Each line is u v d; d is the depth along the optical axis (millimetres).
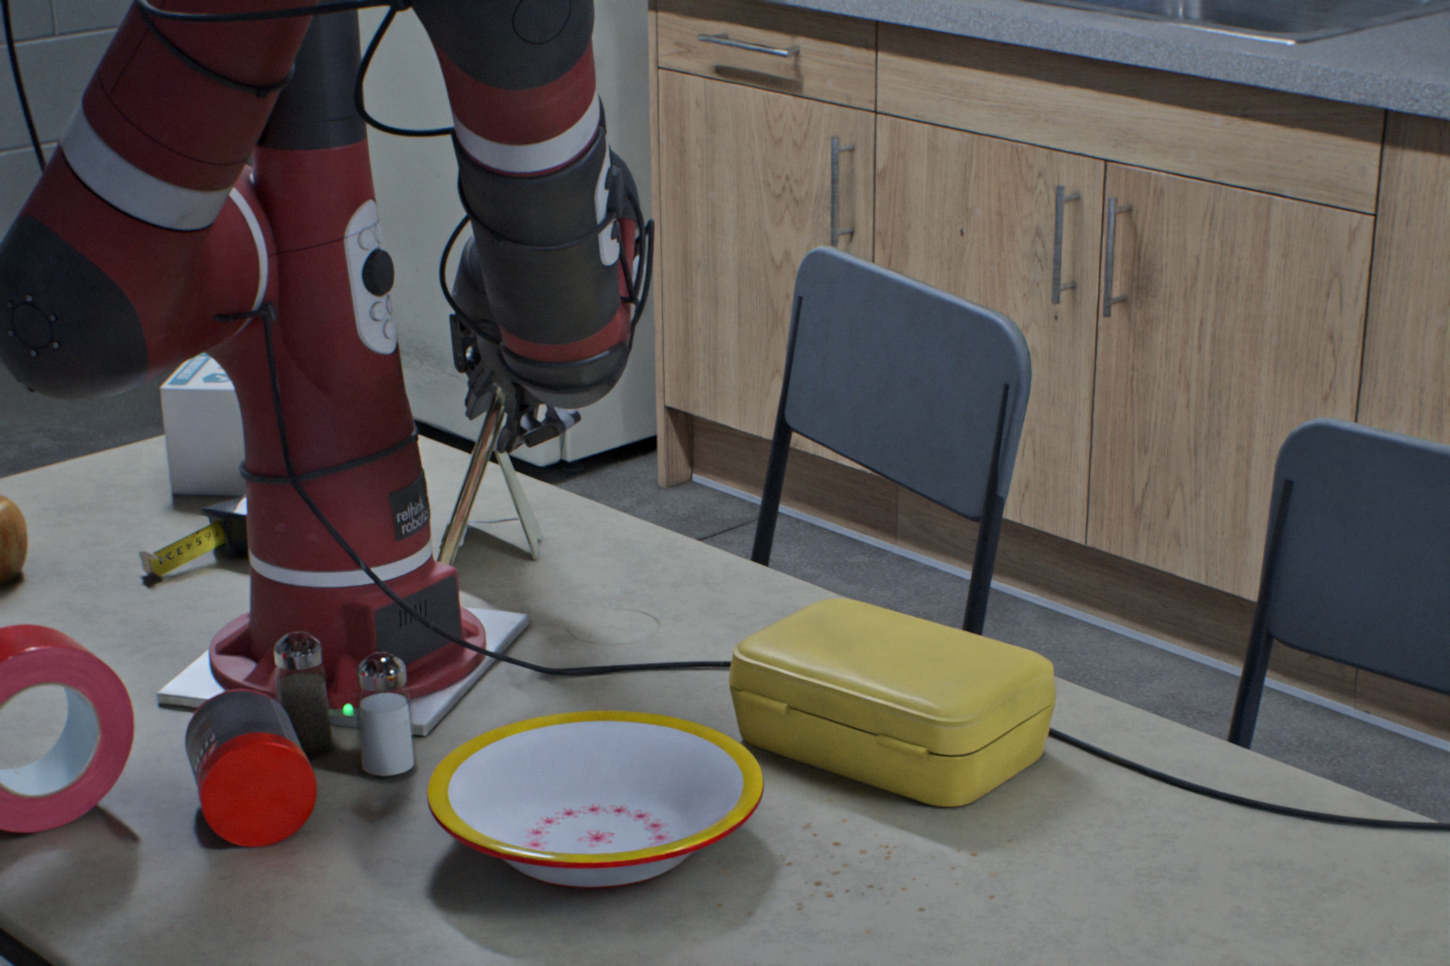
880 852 1690
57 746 1754
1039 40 3550
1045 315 3742
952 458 2489
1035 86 3630
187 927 1603
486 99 1464
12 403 4931
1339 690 3638
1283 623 2195
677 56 4143
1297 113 3331
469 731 1860
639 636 2016
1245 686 2225
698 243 4239
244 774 1676
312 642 1797
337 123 1769
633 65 4340
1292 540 2177
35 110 5083
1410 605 2114
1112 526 3768
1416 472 2093
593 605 2074
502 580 2123
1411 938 1586
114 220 1597
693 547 2190
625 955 1570
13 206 5111
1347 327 3372
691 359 4337
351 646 1886
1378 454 2113
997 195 3741
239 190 1782
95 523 2246
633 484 4510
